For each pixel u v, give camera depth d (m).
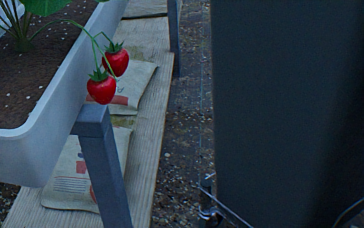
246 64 0.554
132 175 1.015
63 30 0.439
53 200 1.014
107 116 0.418
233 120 0.650
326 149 0.521
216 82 0.647
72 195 0.982
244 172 0.695
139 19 1.954
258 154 0.632
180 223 0.988
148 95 1.322
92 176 0.468
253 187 0.692
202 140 1.227
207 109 1.354
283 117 0.541
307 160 0.548
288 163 0.581
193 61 1.670
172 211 1.028
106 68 0.369
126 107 1.266
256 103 0.575
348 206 0.696
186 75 1.590
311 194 0.588
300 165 0.563
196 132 1.269
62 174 1.022
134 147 1.110
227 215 0.832
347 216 0.726
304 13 0.432
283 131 0.555
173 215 1.016
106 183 0.464
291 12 0.445
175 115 1.383
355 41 0.411
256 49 0.521
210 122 1.289
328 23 0.415
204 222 0.906
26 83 0.348
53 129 0.331
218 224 0.935
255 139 0.619
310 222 0.640
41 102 0.292
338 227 0.737
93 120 0.402
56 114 0.334
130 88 1.301
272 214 0.684
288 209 0.639
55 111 0.330
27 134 0.265
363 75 0.447
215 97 0.672
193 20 2.036
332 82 0.452
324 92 0.466
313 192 0.584
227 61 0.591
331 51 0.430
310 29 0.436
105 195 0.483
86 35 0.386
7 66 0.394
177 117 1.369
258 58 0.526
